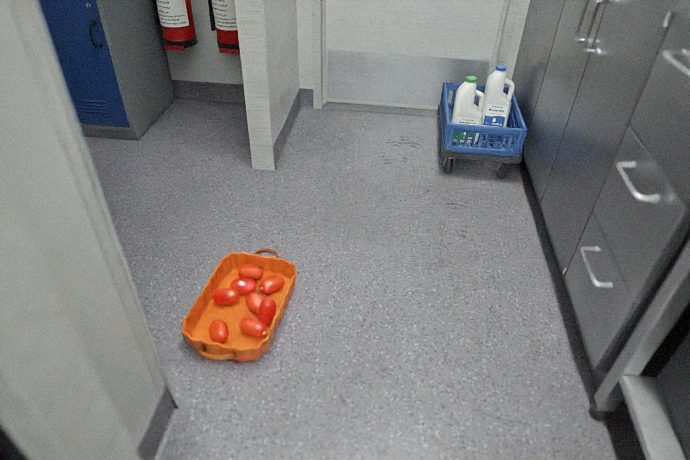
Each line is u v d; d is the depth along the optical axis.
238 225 1.757
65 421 0.586
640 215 1.021
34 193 0.655
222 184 1.953
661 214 0.943
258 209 1.833
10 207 0.469
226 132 2.282
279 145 2.105
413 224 1.789
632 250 1.042
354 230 1.753
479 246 1.705
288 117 2.236
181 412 1.192
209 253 1.638
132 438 0.998
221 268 1.501
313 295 1.505
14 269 0.482
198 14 2.269
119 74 1.996
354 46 2.349
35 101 0.640
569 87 1.505
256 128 1.922
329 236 1.724
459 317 1.453
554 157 1.590
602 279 1.171
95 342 0.834
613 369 1.115
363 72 2.424
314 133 2.297
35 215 0.661
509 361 1.336
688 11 0.887
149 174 1.994
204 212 1.809
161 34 2.317
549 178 1.621
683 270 0.889
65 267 0.736
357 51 2.363
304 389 1.253
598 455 1.136
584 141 1.354
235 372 1.285
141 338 0.998
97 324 0.836
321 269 1.595
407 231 1.757
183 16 2.137
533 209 1.882
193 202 1.855
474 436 1.166
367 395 1.244
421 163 2.118
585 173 1.328
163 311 1.438
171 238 1.691
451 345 1.373
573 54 1.493
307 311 1.455
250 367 1.299
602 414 1.183
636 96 1.080
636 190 1.047
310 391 1.249
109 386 0.892
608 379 1.134
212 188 1.930
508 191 1.972
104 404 0.673
